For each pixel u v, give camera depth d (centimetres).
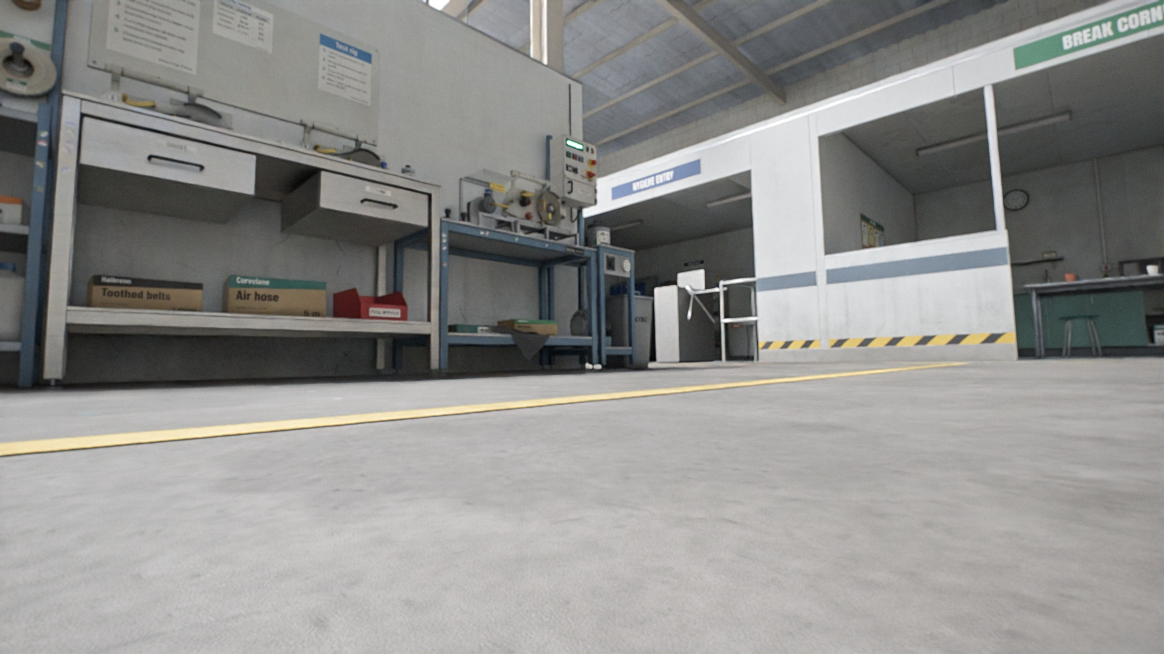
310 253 252.9
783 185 569.2
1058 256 709.7
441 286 240.1
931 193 822.9
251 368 231.8
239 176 181.6
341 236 247.0
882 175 717.2
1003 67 434.1
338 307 234.9
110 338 198.4
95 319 150.9
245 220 233.9
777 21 809.9
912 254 477.6
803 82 980.0
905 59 857.3
